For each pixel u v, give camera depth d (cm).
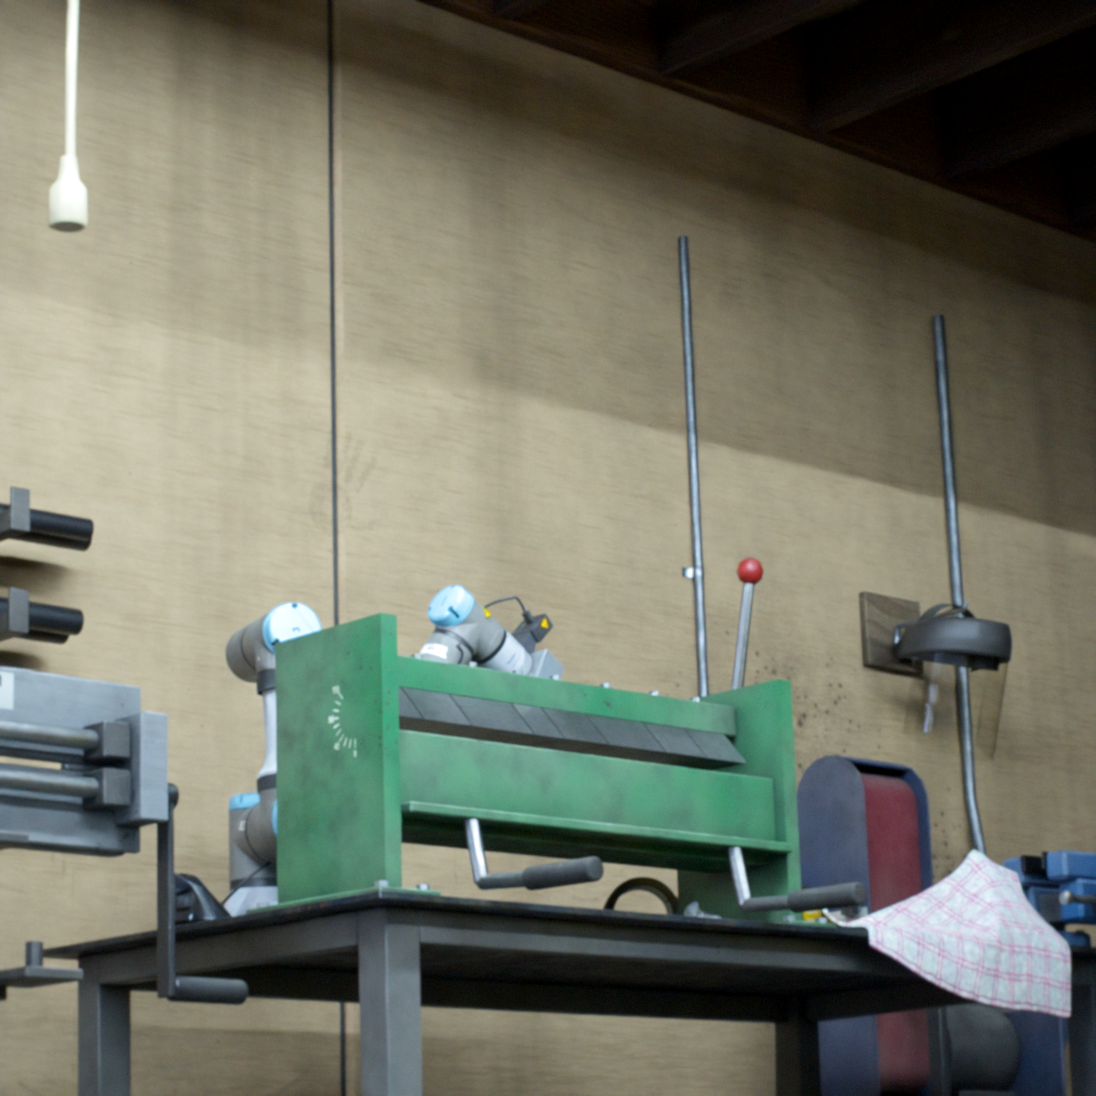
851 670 524.5
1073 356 594.5
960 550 554.3
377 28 475.0
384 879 318.2
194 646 423.0
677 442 504.7
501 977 398.2
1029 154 557.4
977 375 569.8
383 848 319.1
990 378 572.7
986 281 578.6
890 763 483.1
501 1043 448.0
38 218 419.2
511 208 488.1
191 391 432.4
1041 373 585.3
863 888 340.9
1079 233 601.8
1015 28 507.1
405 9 480.5
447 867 447.9
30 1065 388.6
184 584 424.0
